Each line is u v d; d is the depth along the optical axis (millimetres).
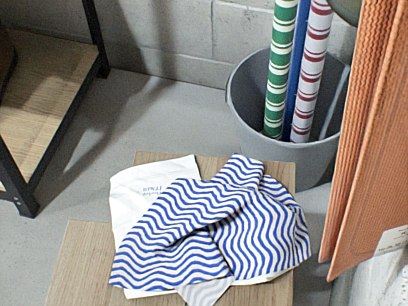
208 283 732
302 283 1247
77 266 1022
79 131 1512
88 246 1044
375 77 336
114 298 730
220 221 776
